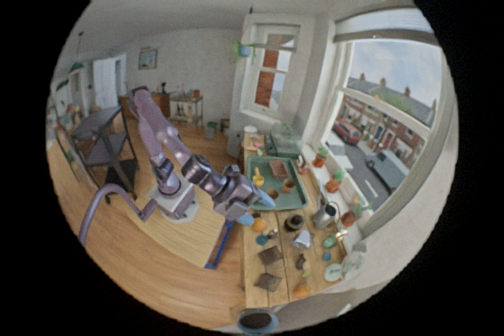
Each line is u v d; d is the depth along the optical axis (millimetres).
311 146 1282
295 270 315
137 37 1753
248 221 259
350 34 589
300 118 1371
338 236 384
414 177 208
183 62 2393
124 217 736
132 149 1354
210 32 2136
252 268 333
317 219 545
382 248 158
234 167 348
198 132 2717
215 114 3019
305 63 1251
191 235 445
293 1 792
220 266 703
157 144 371
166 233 402
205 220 547
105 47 1340
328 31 793
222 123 2914
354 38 559
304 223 575
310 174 948
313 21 996
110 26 594
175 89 2665
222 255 823
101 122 644
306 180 909
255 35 1460
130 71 2248
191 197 573
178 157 228
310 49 1160
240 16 1434
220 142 2637
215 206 233
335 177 728
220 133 2960
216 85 2705
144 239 659
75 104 1230
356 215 461
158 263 495
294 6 891
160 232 392
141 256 457
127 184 903
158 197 433
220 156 2246
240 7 1122
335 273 230
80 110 1444
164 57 2268
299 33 1197
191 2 890
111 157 711
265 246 447
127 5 405
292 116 1546
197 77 2588
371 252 200
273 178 892
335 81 951
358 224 460
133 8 537
